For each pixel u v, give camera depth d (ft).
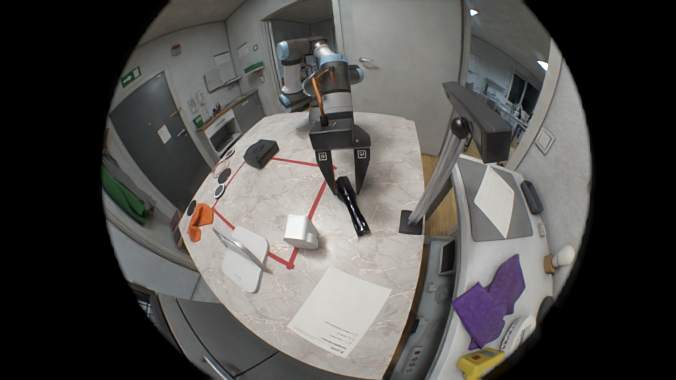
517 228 0.416
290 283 0.748
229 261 0.759
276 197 1.312
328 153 1.067
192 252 0.715
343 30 2.904
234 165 1.767
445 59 2.373
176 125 2.351
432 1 1.014
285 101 1.559
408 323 1.163
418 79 3.278
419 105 3.922
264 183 1.453
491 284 0.268
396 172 1.415
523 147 0.712
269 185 1.427
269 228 1.078
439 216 3.417
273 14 2.346
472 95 0.275
